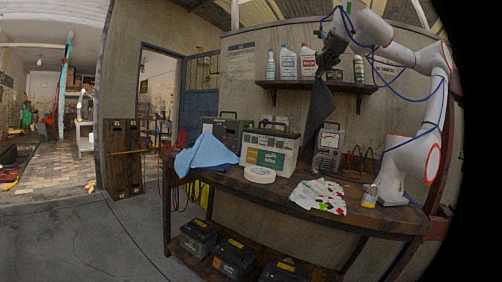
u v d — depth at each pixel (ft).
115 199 5.532
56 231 3.104
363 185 1.229
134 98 6.785
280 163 1.912
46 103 26.680
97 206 4.950
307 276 1.539
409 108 1.015
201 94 7.837
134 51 6.350
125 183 5.844
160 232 4.198
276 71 3.014
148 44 6.761
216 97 7.296
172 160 2.653
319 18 2.084
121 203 5.465
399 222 0.450
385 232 0.579
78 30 12.507
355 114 1.940
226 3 7.054
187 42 8.412
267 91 3.212
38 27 9.242
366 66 1.634
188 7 7.697
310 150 2.532
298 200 1.262
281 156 1.902
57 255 2.330
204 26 9.170
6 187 3.731
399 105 1.201
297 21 2.445
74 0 4.097
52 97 27.537
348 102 2.023
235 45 3.651
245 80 3.570
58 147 11.827
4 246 1.508
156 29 6.875
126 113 6.621
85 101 33.681
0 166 5.470
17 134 13.601
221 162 2.265
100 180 6.440
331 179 1.684
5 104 11.365
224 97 4.030
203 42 9.323
